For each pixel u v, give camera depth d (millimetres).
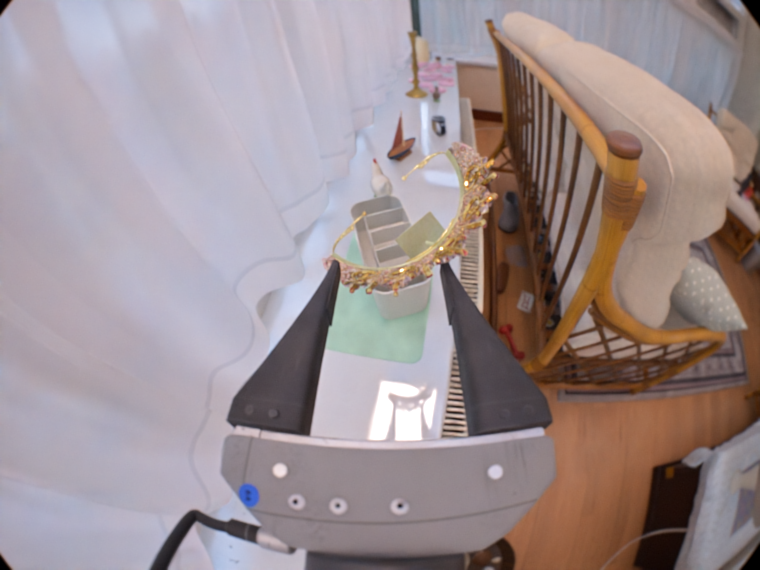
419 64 1370
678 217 168
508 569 495
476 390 113
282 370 124
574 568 435
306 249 636
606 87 210
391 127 907
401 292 436
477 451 89
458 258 574
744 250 748
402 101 1040
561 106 317
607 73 208
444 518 71
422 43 1291
